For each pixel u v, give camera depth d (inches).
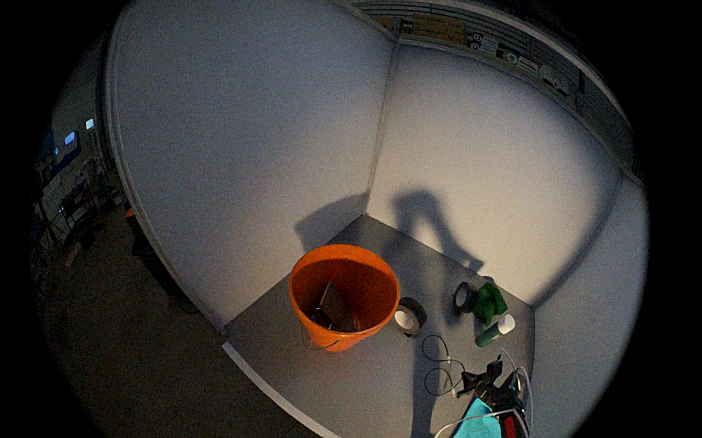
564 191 15.63
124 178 6.57
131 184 7.12
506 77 14.34
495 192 25.21
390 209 40.51
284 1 7.32
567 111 9.21
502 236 27.34
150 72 4.71
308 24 10.68
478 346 21.51
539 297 24.78
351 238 38.33
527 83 12.26
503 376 16.89
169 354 38.33
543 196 19.12
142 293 50.56
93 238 58.05
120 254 60.01
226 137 12.45
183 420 23.48
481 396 11.43
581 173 11.68
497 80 15.69
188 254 13.98
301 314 14.57
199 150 11.11
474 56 15.24
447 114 24.20
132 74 3.66
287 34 10.26
